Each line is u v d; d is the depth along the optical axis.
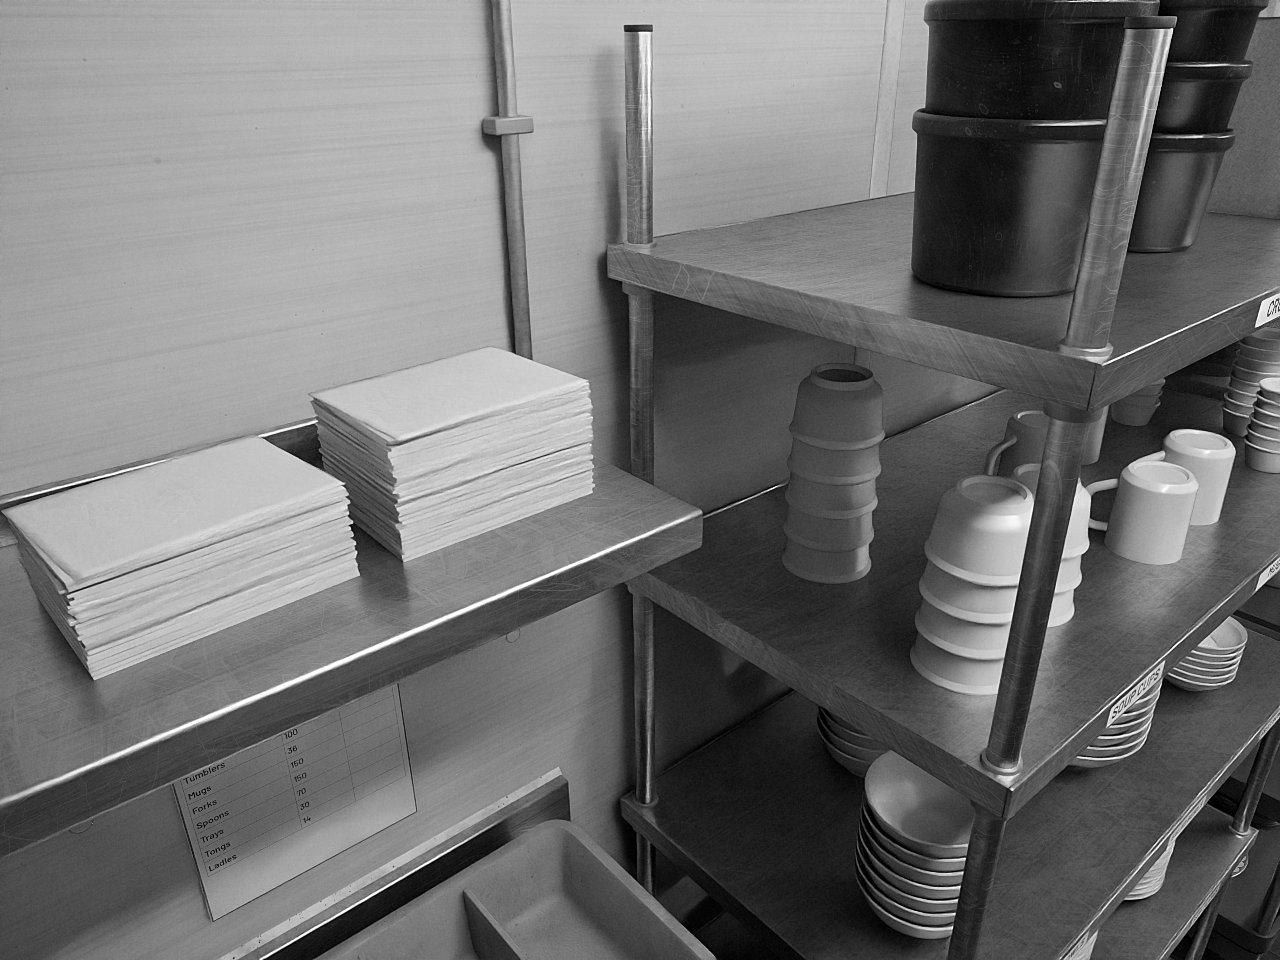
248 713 0.524
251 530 0.576
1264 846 2.086
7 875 0.770
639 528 0.697
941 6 0.691
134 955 0.871
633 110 0.867
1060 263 0.728
